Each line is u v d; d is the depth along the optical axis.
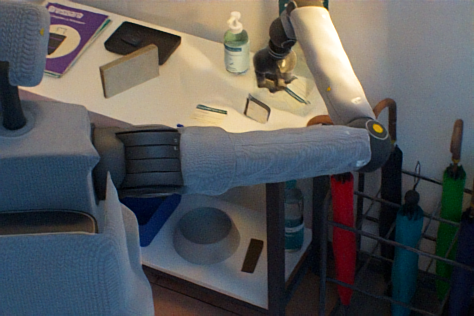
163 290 3.976
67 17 3.698
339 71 2.758
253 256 3.810
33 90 3.484
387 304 3.836
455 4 3.168
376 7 3.296
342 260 3.544
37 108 2.249
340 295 3.695
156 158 2.281
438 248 3.542
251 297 3.710
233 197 4.086
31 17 2.127
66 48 3.586
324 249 3.514
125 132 2.297
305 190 3.901
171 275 3.816
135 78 3.463
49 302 2.123
